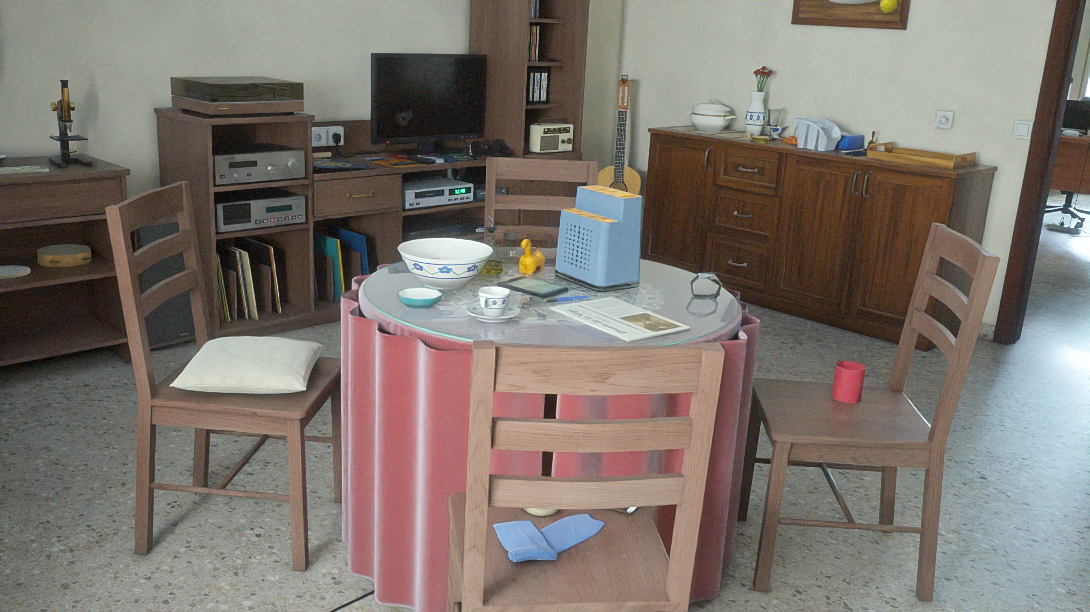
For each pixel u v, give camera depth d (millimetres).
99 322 4170
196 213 4199
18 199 3588
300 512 2598
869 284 4905
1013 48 4696
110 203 3827
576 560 1902
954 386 2491
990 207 4890
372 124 4930
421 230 4966
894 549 2921
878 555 2883
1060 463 3580
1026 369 4582
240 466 2766
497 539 1962
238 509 2950
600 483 1670
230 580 2588
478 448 1617
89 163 3837
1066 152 7770
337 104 4961
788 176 5123
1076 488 3385
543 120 5759
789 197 5139
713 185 5459
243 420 2557
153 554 2689
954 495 3286
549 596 1779
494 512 2067
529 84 5497
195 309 2874
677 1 5988
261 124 4613
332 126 4941
